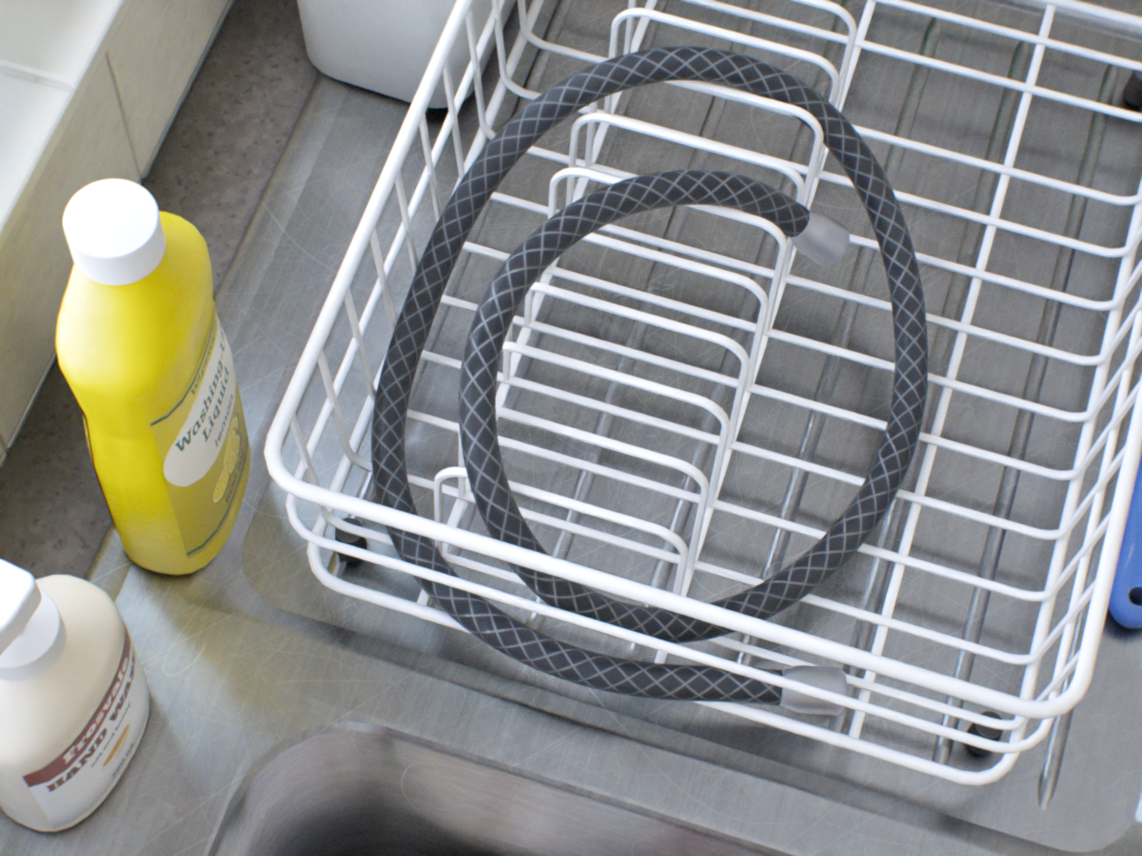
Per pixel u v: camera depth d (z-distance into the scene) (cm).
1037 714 76.6
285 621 90.6
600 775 87.6
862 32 103.5
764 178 102.1
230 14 105.5
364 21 97.8
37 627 75.7
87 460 94.0
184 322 76.9
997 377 97.4
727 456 92.7
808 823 86.8
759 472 94.9
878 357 97.7
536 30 105.9
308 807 93.6
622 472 92.0
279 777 89.6
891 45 106.0
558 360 85.8
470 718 88.6
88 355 75.5
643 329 97.9
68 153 91.3
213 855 86.0
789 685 82.1
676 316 98.5
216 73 103.8
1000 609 92.1
